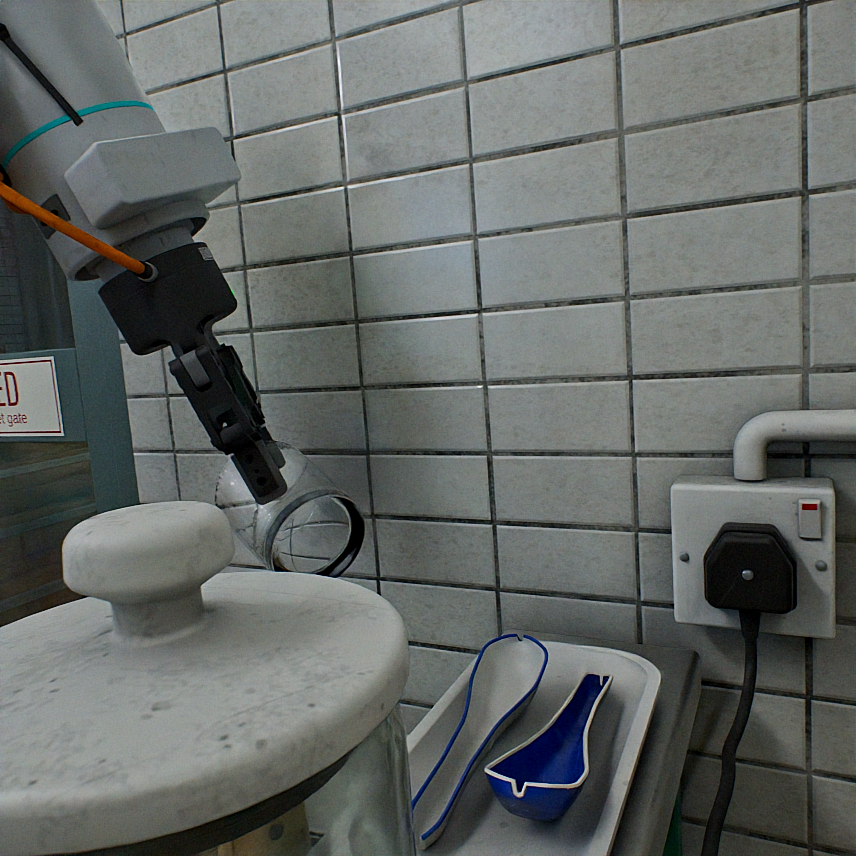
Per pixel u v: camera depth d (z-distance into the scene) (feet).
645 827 0.993
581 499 1.626
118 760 0.371
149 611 0.480
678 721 1.252
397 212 1.721
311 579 0.634
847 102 1.308
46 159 1.374
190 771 0.363
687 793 1.618
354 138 1.741
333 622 0.526
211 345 1.528
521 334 1.632
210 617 0.523
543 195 1.567
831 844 1.501
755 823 1.562
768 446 1.445
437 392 1.743
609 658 1.412
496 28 1.559
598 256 1.535
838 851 1.497
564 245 1.562
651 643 1.604
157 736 0.389
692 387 1.491
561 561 1.668
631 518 1.584
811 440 1.355
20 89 1.345
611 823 0.935
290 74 1.792
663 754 1.155
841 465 1.395
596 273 1.542
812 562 1.335
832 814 1.492
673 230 1.464
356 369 1.831
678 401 1.507
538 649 1.323
